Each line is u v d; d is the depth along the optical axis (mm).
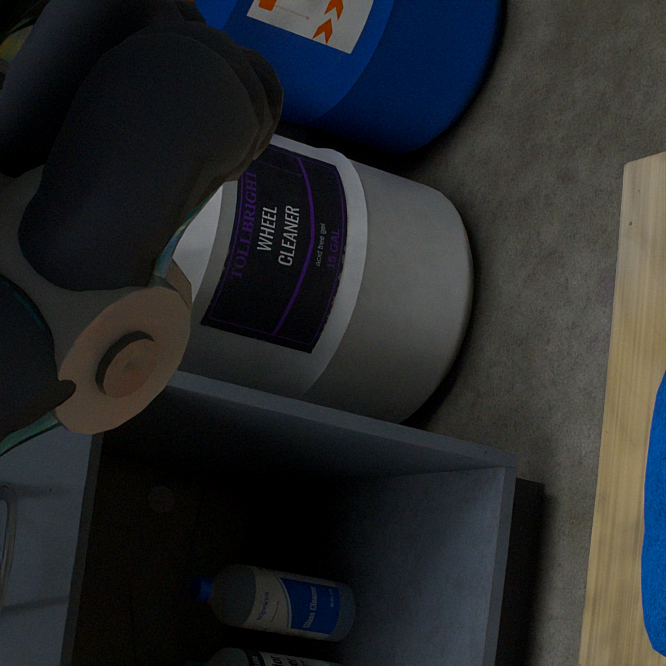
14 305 72
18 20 96
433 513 2126
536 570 2092
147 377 76
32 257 73
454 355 2323
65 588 1660
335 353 2224
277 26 2247
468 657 1993
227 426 1992
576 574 2024
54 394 72
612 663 646
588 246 2151
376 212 2253
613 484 671
